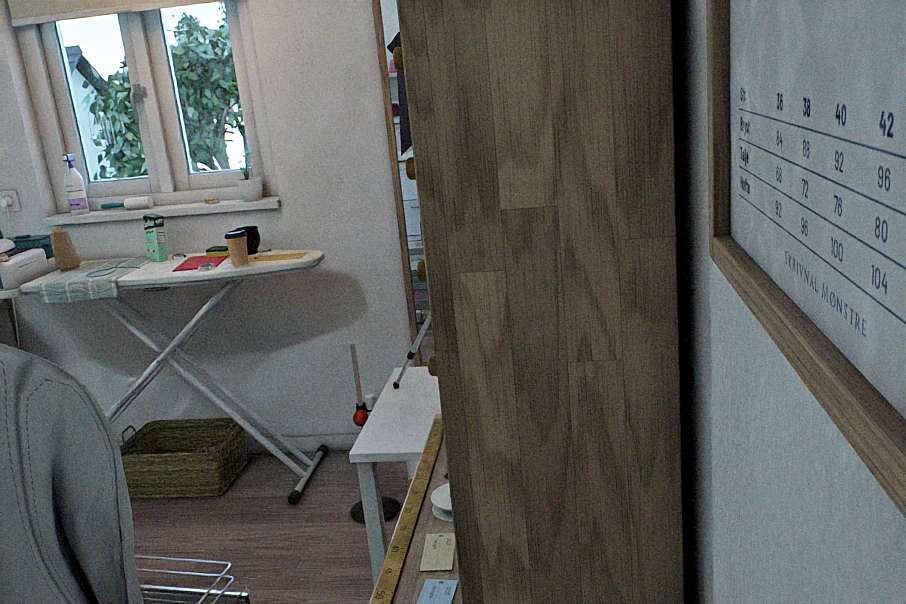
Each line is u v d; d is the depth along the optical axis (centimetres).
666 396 62.6
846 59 23.4
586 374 63.0
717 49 39.5
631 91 56.6
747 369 43.0
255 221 321.7
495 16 56.4
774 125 31.9
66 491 39.8
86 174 338.6
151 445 342.7
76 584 41.0
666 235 59.1
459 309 62.8
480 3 56.3
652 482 64.8
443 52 57.5
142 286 290.7
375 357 331.7
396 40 205.9
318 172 312.8
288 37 299.8
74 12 310.6
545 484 66.1
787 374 34.8
